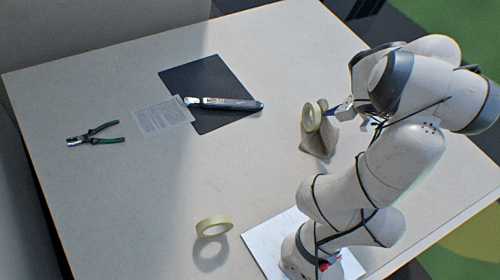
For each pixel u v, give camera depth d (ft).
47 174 3.846
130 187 3.877
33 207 5.309
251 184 4.075
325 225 2.726
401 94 1.963
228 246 3.643
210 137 4.372
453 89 1.905
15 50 5.395
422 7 34.825
